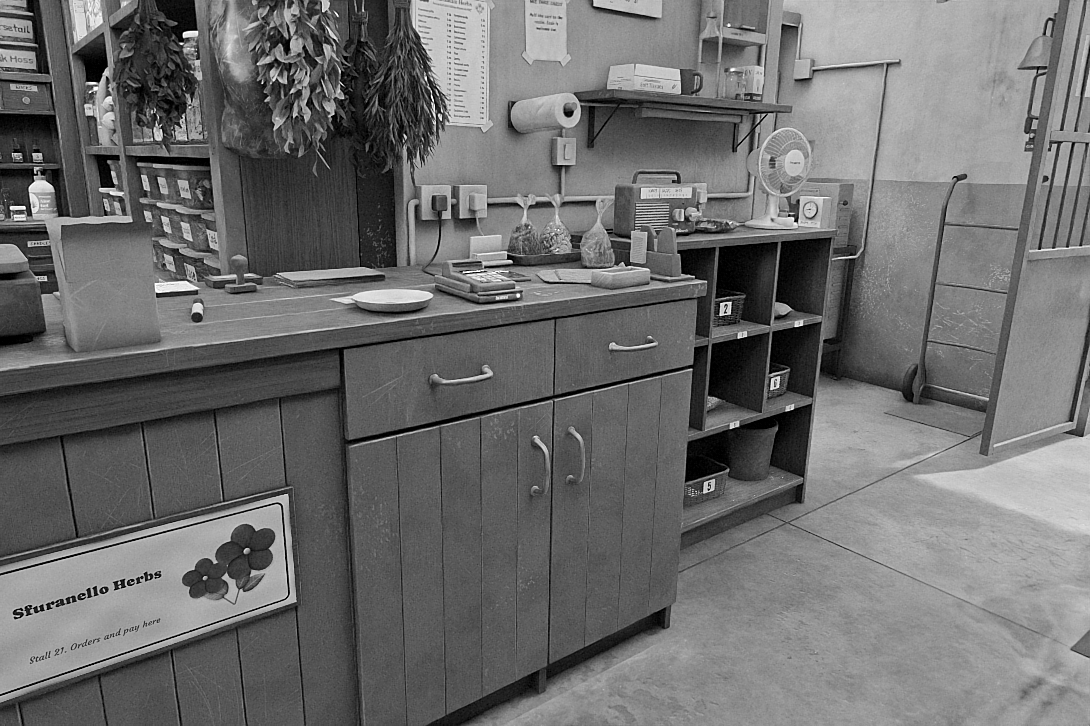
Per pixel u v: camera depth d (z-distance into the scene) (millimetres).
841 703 1713
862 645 1922
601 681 1772
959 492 2835
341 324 1224
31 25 3038
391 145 1538
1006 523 2594
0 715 1047
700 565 2289
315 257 1823
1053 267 3007
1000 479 2959
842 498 2766
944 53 3667
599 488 1672
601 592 1752
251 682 1272
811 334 2585
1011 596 2153
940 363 3900
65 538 1050
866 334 4199
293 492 1237
